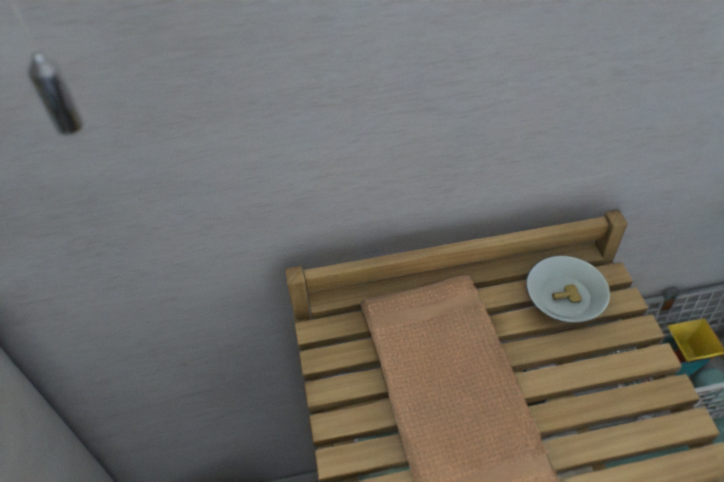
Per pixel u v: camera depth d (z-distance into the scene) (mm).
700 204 985
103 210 764
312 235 867
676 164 905
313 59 670
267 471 1385
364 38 663
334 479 747
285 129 729
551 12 684
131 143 703
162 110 680
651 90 793
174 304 917
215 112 694
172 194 767
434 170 822
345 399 800
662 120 835
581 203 928
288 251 881
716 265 1124
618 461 1518
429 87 725
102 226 783
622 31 720
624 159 876
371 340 850
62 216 759
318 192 811
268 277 913
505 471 727
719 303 1198
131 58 630
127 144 703
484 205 890
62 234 780
